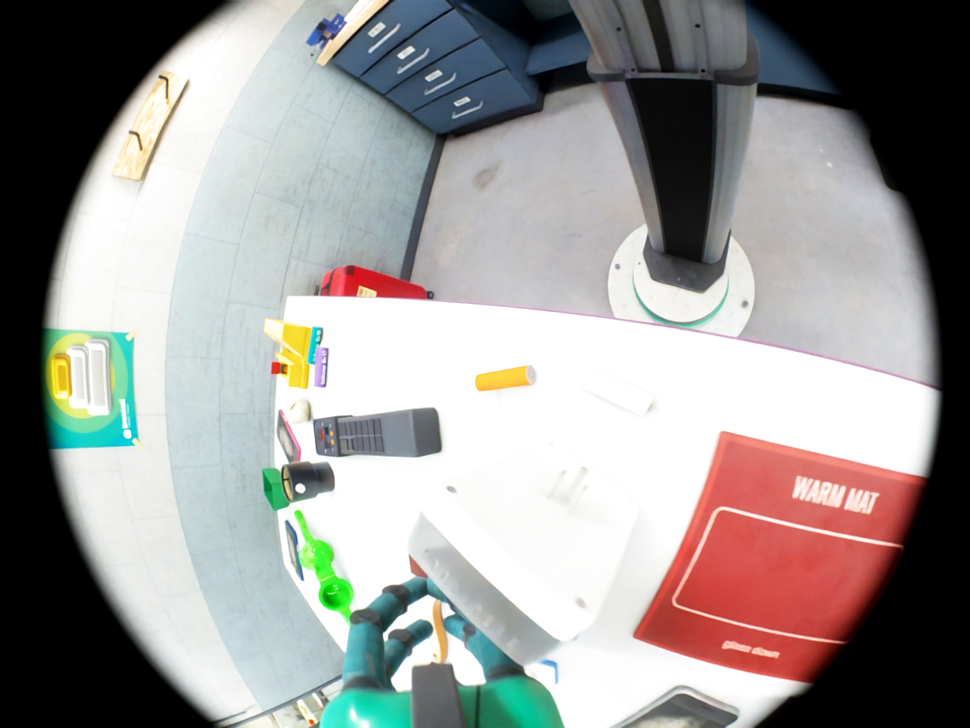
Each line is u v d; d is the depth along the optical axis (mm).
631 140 352
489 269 1269
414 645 141
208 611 769
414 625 154
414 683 57
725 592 123
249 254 887
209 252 755
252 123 711
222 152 667
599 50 214
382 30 652
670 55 177
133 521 555
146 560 570
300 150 915
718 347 148
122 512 520
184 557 724
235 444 953
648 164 392
